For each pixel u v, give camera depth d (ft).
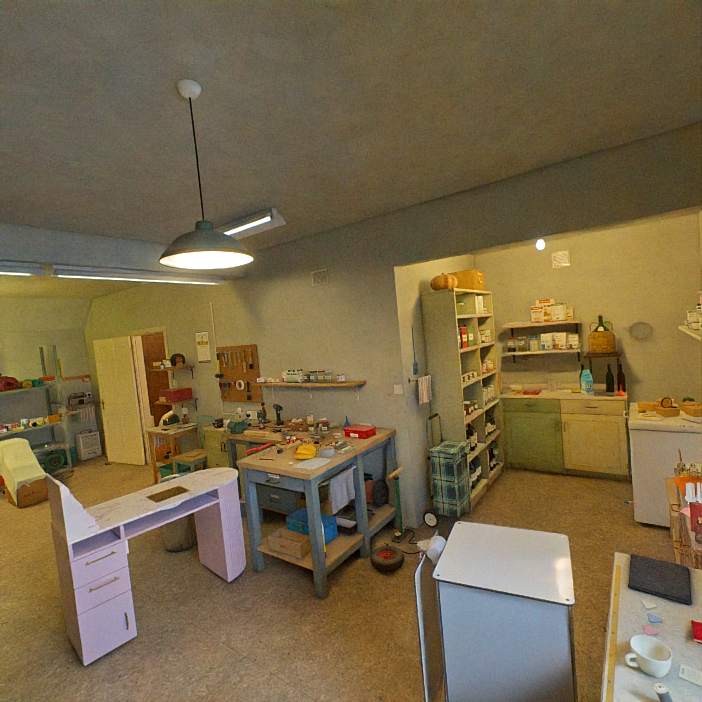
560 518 11.255
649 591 4.576
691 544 5.242
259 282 14.250
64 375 22.460
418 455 11.736
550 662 4.217
